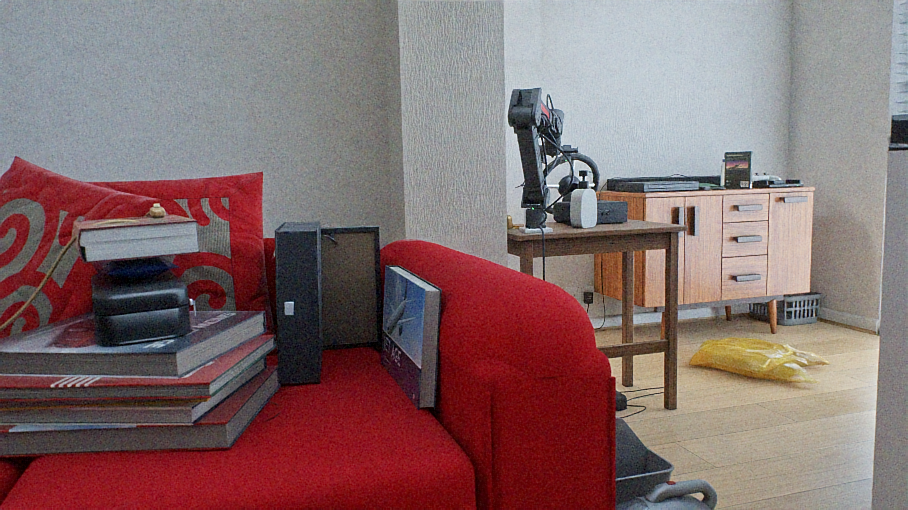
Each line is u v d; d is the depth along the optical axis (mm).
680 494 1512
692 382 2646
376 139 2052
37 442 996
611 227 2281
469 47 1929
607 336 3395
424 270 1359
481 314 1025
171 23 1855
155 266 1112
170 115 1878
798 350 2846
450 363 1099
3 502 878
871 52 3256
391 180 2059
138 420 990
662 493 1496
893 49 3161
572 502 1024
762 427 2179
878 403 1512
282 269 1257
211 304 1466
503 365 984
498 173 1993
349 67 2007
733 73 3620
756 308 3681
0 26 1739
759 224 3200
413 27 1876
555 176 3375
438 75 1910
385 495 921
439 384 1167
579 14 3326
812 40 3577
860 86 3323
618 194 3207
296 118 1978
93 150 1830
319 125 1999
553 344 990
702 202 3094
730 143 3659
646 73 3467
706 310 3706
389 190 2080
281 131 1969
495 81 1962
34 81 1774
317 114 1994
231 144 1932
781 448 2015
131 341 1015
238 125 1933
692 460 1948
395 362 1306
